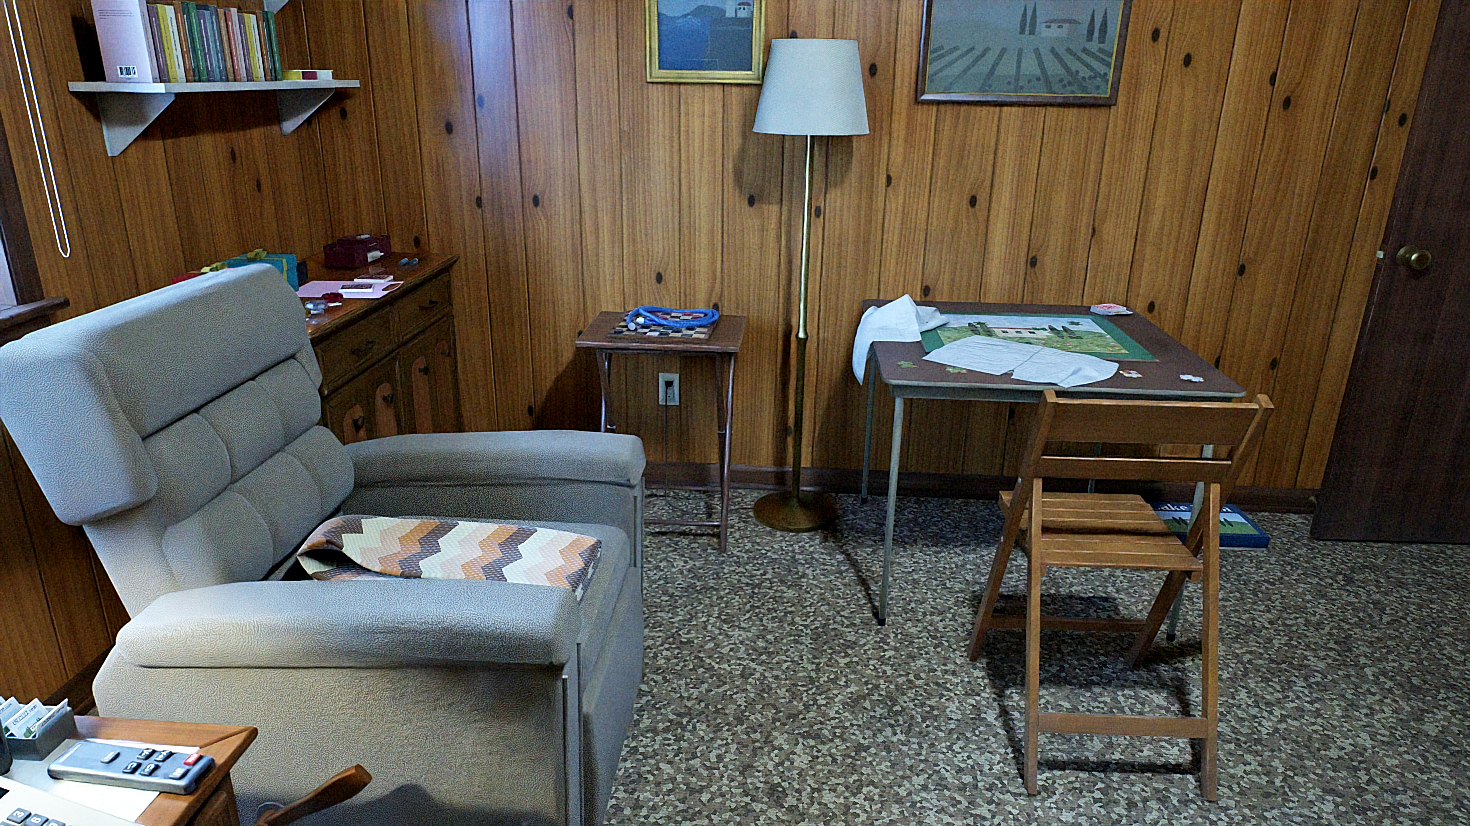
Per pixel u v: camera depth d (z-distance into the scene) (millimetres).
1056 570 2815
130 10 1979
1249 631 2520
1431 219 2665
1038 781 1971
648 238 3077
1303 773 2007
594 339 2724
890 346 2521
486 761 1463
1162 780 1980
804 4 2807
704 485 3333
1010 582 2744
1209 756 1915
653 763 2005
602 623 1716
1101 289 3027
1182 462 1896
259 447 1727
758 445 3294
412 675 1418
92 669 2163
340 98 2997
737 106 2919
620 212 3055
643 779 1959
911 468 3281
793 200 3002
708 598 2635
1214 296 3008
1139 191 2917
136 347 1455
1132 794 1940
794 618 2546
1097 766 2017
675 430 3297
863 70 2857
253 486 1695
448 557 1749
